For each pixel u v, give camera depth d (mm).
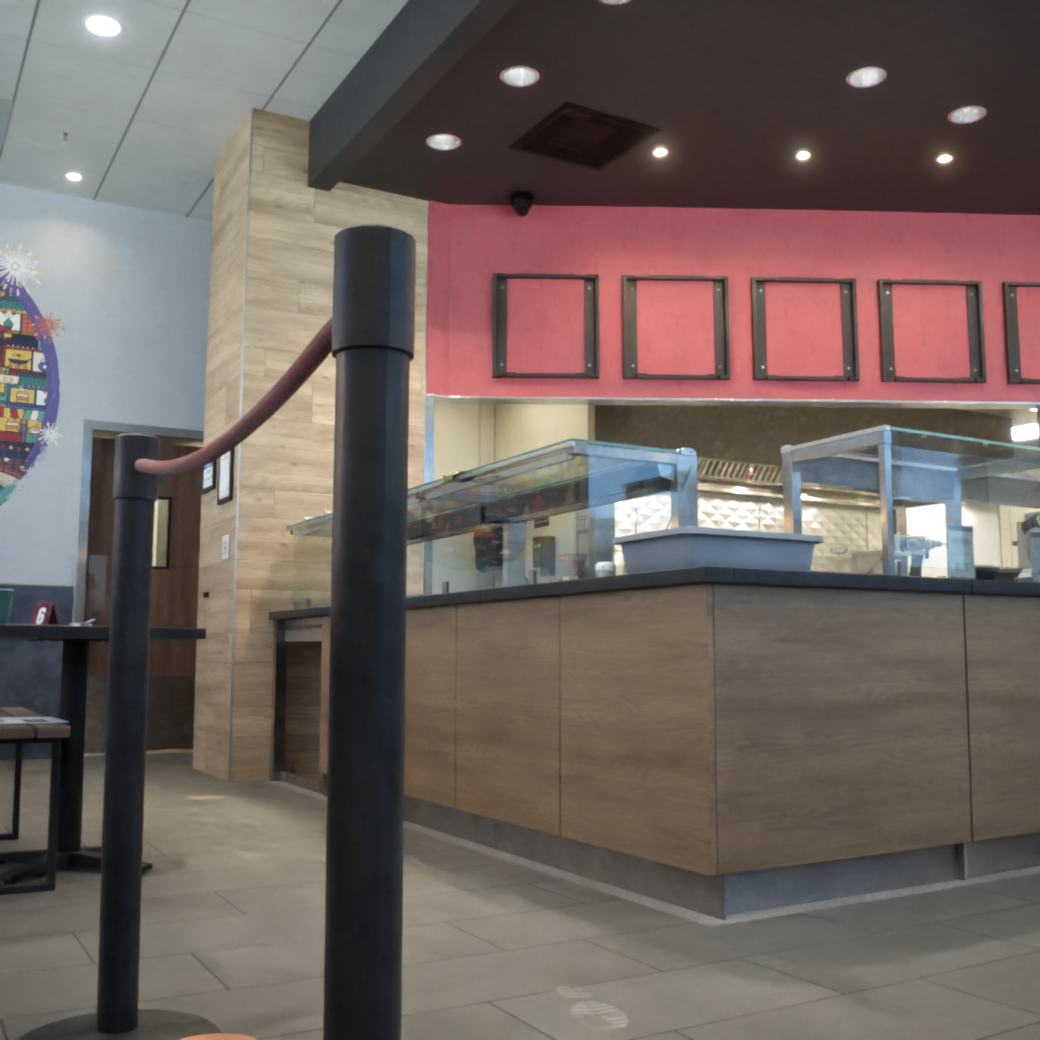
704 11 4600
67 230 7213
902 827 3054
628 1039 1871
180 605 7480
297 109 6107
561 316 6556
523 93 5295
